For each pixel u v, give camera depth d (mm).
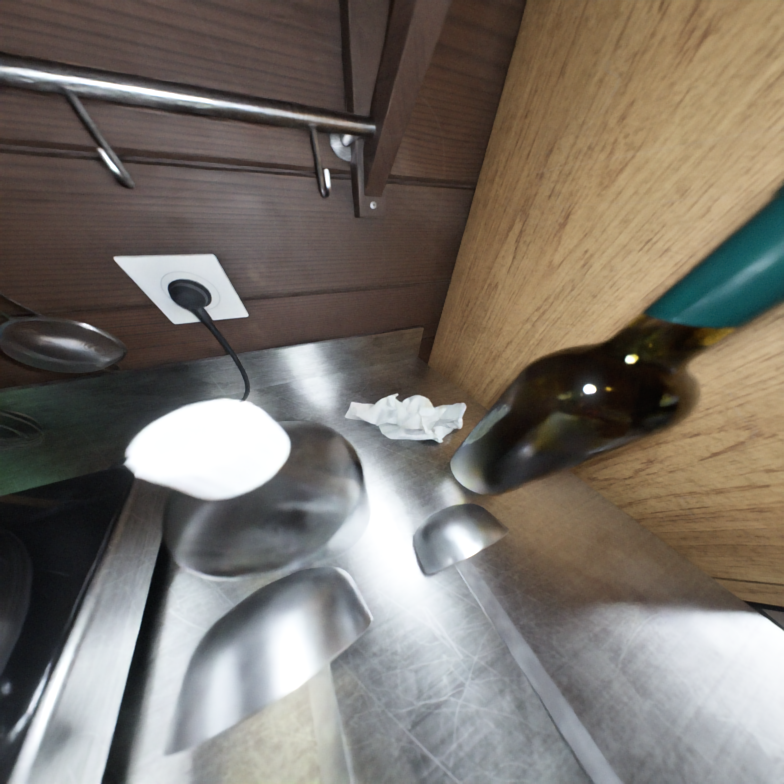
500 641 152
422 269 332
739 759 119
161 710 129
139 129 159
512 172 229
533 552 194
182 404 346
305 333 344
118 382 284
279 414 330
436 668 142
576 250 208
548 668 143
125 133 159
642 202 164
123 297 229
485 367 369
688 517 211
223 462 53
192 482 53
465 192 271
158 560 186
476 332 357
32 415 277
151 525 185
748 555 185
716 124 130
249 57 154
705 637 154
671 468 208
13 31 123
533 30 179
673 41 132
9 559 128
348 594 126
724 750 121
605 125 166
